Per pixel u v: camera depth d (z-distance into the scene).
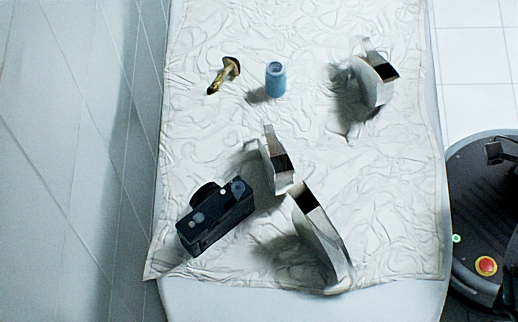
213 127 1.158
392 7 1.246
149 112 1.742
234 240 1.073
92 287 1.233
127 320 1.491
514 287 0.880
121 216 1.446
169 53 1.222
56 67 1.054
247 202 1.050
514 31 2.309
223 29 1.240
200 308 1.032
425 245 1.058
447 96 2.216
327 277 1.043
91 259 1.228
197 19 1.251
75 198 1.140
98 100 1.282
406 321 1.013
